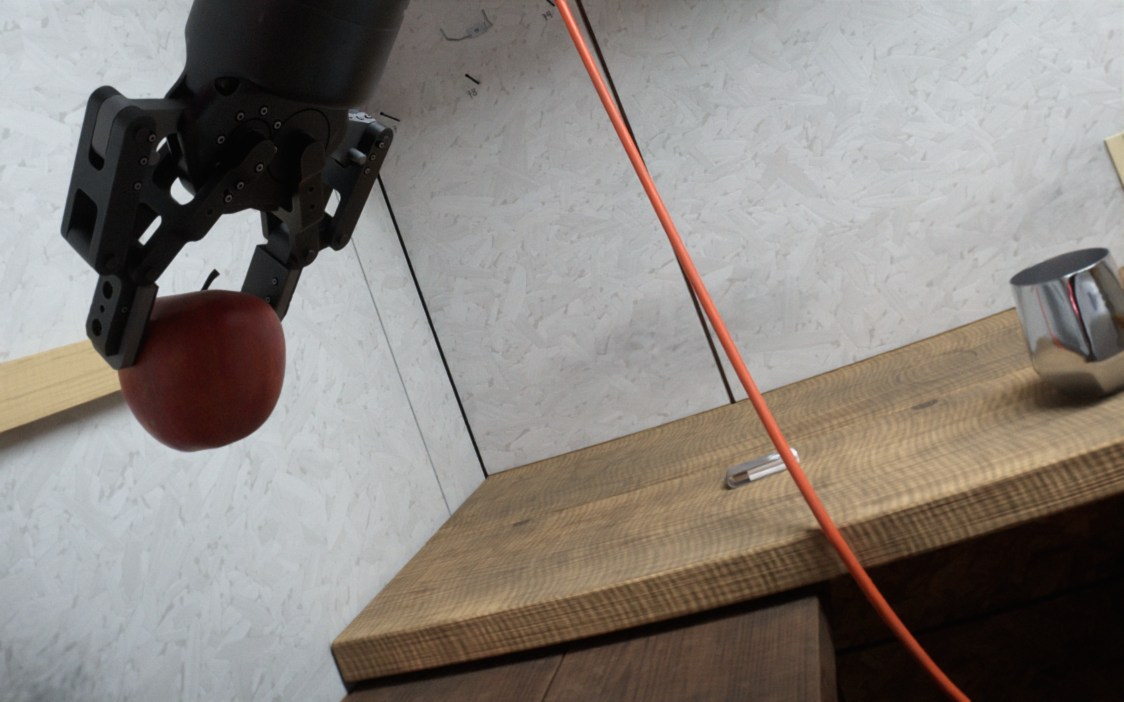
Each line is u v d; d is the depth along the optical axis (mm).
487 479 1027
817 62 934
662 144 986
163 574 562
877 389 796
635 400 989
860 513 557
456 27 1069
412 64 1087
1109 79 837
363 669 665
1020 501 519
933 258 890
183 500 607
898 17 907
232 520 642
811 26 936
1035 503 516
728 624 570
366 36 311
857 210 917
